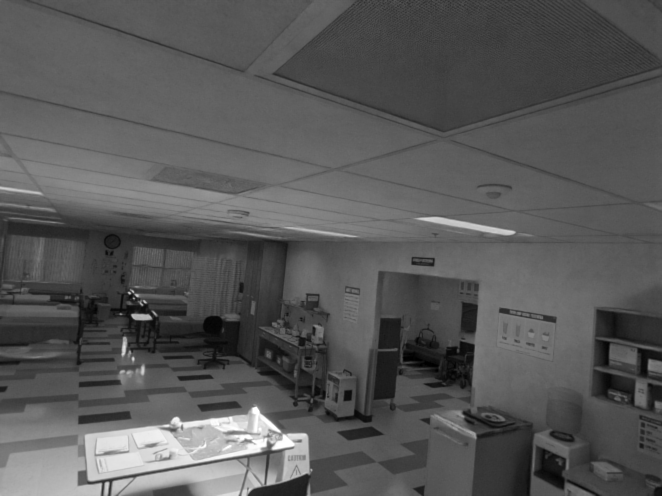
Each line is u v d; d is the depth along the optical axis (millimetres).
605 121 993
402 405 7068
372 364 6190
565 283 3827
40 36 832
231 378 7703
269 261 8811
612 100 879
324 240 7300
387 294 10337
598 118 979
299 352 6927
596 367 3248
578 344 3676
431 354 9419
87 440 3233
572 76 800
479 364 4534
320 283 7654
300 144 1430
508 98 985
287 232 6084
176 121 1302
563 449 3348
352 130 1231
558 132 1093
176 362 8447
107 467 2863
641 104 886
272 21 703
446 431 3760
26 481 3879
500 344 4337
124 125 1396
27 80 1074
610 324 3395
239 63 868
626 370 3146
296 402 6526
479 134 1164
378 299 6235
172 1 673
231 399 6586
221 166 1907
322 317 7470
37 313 8838
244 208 3511
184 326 9319
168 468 2943
